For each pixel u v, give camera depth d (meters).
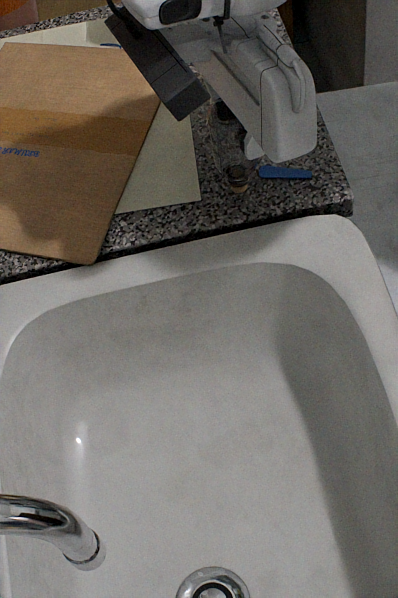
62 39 0.915
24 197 0.785
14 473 0.677
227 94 0.644
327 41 1.899
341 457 0.748
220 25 0.579
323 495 0.740
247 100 0.611
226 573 0.715
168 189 0.774
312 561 0.711
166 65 0.581
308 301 0.744
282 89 0.566
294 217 0.756
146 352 0.789
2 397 0.690
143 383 0.804
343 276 0.703
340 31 1.748
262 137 0.610
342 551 0.709
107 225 0.755
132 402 0.804
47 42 0.916
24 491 0.690
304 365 0.790
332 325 0.733
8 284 0.740
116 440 0.792
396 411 0.634
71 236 0.754
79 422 0.796
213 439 0.784
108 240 0.752
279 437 0.777
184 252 0.735
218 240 0.738
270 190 0.762
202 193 0.769
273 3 0.566
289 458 0.765
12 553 0.620
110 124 0.824
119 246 0.747
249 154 0.681
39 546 0.683
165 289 0.736
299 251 0.722
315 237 0.728
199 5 0.551
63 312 0.732
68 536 0.457
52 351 0.756
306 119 0.587
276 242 0.730
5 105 0.860
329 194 0.752
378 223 0.951
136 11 0.550
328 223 0.734
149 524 0.748
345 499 0.730
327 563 0.707
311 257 0.718
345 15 1.668
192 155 0.794
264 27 0.572
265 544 0.726
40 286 0.734
